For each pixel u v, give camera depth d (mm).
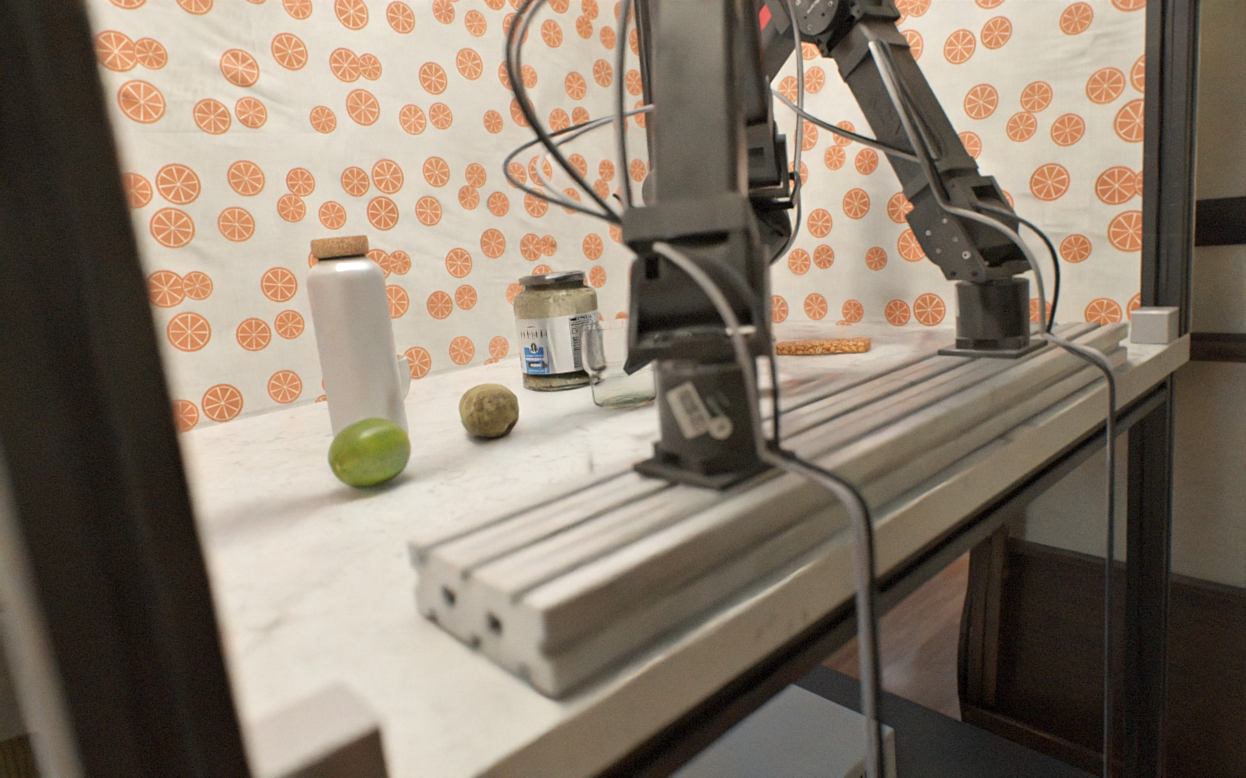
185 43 911
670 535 363
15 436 181
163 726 214
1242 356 1031
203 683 212
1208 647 1155
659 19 478
